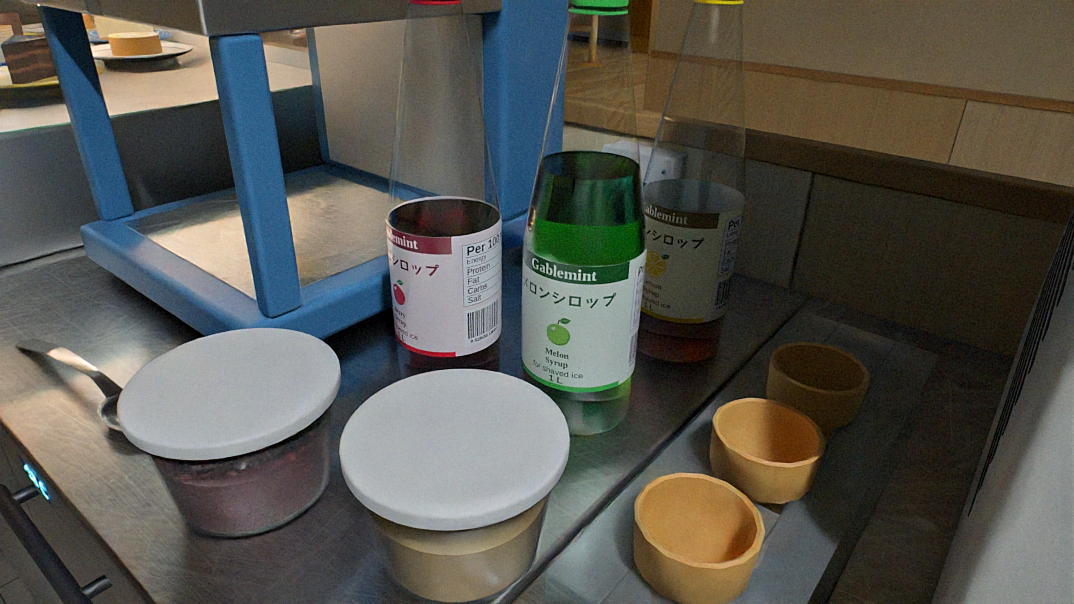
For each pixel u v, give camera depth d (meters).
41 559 0.453
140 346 0.563
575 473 0.440
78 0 0.503
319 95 0.809
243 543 0.384
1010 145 1.565
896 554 0.387
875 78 1.688
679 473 0.297
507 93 0.633
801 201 0.649
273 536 0.389
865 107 1.730
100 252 0.643
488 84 0.635
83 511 0.402
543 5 0.633
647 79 2.102
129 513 0.402
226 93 0.433
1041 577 0.210
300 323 0.527
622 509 0.413
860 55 1.712
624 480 0.438
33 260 0.705
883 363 0.564
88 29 1.193
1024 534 0.208
